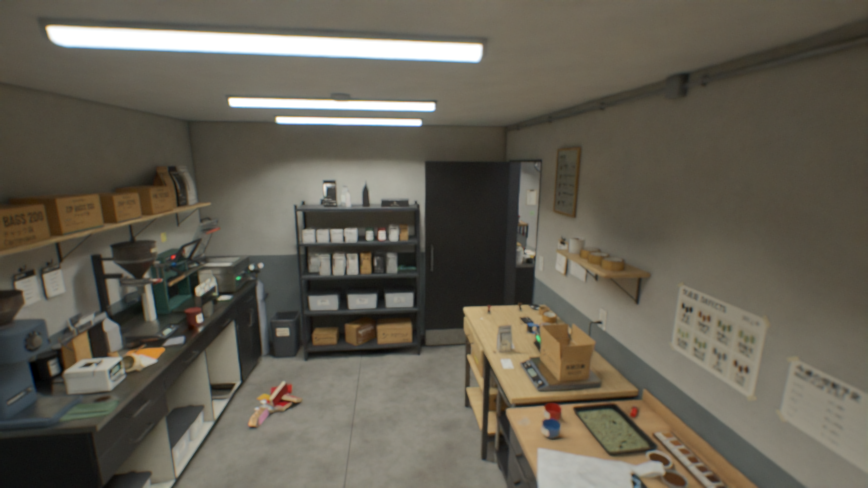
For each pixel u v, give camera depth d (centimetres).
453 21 109.3
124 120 294.4
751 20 106.9
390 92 222.6
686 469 155.8
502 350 247.0
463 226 424.3
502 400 301.4
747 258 143.3
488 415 271.6
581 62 153.0
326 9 101.3
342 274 407.2
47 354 213.9
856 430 110.5
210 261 380.3
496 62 153.9
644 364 202.7
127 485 221.0
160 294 302.1
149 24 112.2
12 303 204.3
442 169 408.8
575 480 149.4
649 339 198.4
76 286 246.2
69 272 241.1
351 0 95.5
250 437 300.4
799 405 125.8
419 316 420.1
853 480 111.6
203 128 391.6
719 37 121.5
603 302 240.5
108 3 98.4
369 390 363.1
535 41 126.8
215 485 255.9
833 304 115.8
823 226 118.0
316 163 411.3
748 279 143.0
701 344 165.0
